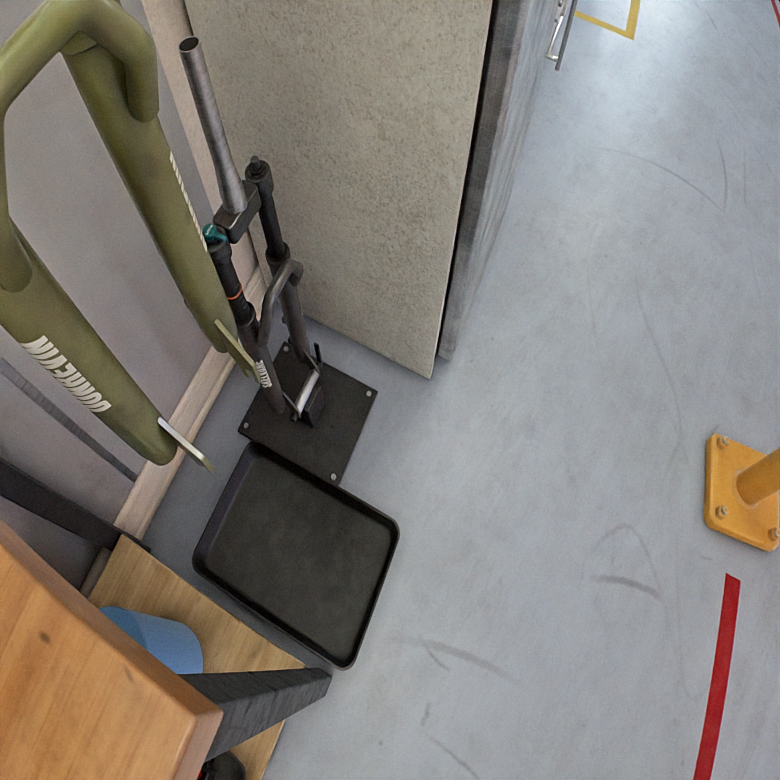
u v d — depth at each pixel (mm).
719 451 1175
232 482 1136
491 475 1184
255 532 1126
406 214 868
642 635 1039
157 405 1058
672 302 1388
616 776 931
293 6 652
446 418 1241
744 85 1859
